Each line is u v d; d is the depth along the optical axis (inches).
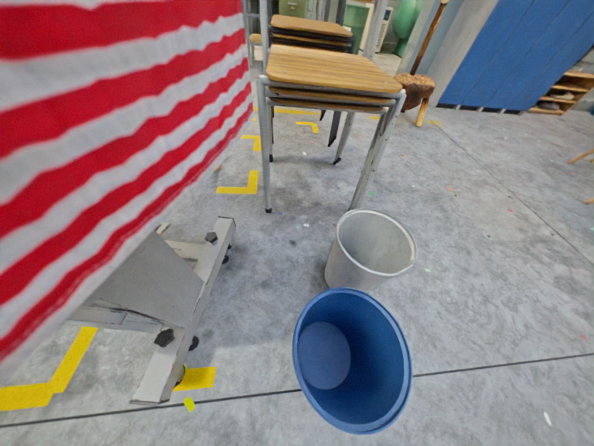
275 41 33.39
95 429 16.38
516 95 77.91
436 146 57.75
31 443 15.57
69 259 2.05
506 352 23.65
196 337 20.94
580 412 20.66
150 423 16.92
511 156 58.89
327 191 39.29
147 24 2.05
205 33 2.92
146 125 2.37
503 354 23.47
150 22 2.08
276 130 53.44
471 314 26.21
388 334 14.97
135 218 2.68
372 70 22.27
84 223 2.08
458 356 22.81
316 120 60.38
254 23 143.44
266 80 18.19
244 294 24.70
